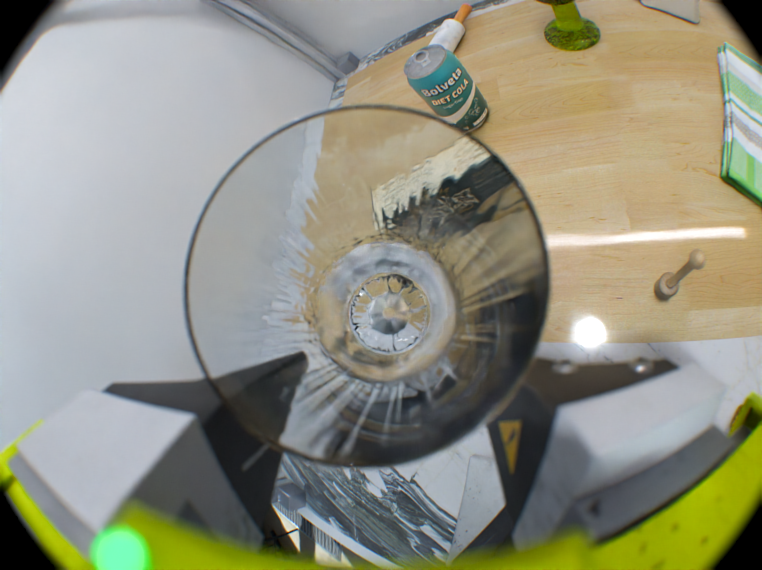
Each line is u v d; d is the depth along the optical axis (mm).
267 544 1789
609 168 226
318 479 399
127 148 282
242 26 399
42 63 109
